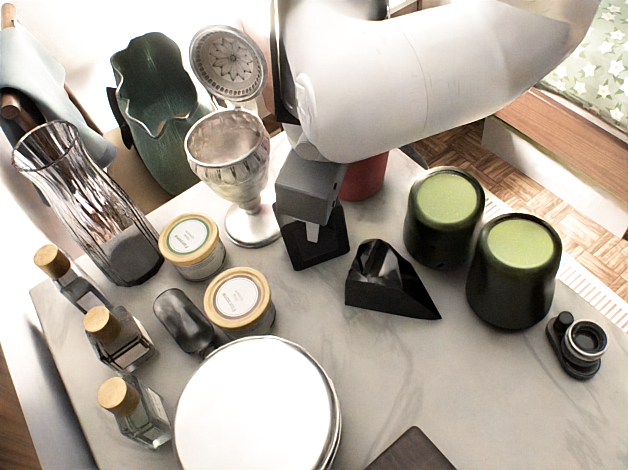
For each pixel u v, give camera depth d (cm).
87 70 141.7
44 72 105.8
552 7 16.8
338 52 26.6
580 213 159.2
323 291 56.2
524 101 145.6
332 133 27.2
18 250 75.8
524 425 45.3
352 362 51.1
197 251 55.5
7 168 103.2
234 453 40.5
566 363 47.0
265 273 58.7
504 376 48.1
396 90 26.8
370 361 50.9
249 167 50.5
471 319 51.9
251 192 54.3
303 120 29.2
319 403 42.0
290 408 42.1
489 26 28.5
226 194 53.6
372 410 48.0
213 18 155.5
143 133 107.5
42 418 48.5
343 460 45.7
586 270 147.1
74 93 143.6
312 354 52.1
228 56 51.3
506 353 49.4
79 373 54.4
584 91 122.7
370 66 26.4
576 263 148.8
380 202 62.4
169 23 147.9
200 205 66.2
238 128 56.2
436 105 28.3
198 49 50.2
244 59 50.9
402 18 28.8
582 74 120.8
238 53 50.7
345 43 26.9
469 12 28.9
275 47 35.1
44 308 60.1
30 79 92.9
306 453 39.8
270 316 53.0
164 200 123.5
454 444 45.2
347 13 30.0
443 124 29.9
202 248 55.7
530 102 143.8
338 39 27.2
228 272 53.2
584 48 118.7
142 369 53.7
